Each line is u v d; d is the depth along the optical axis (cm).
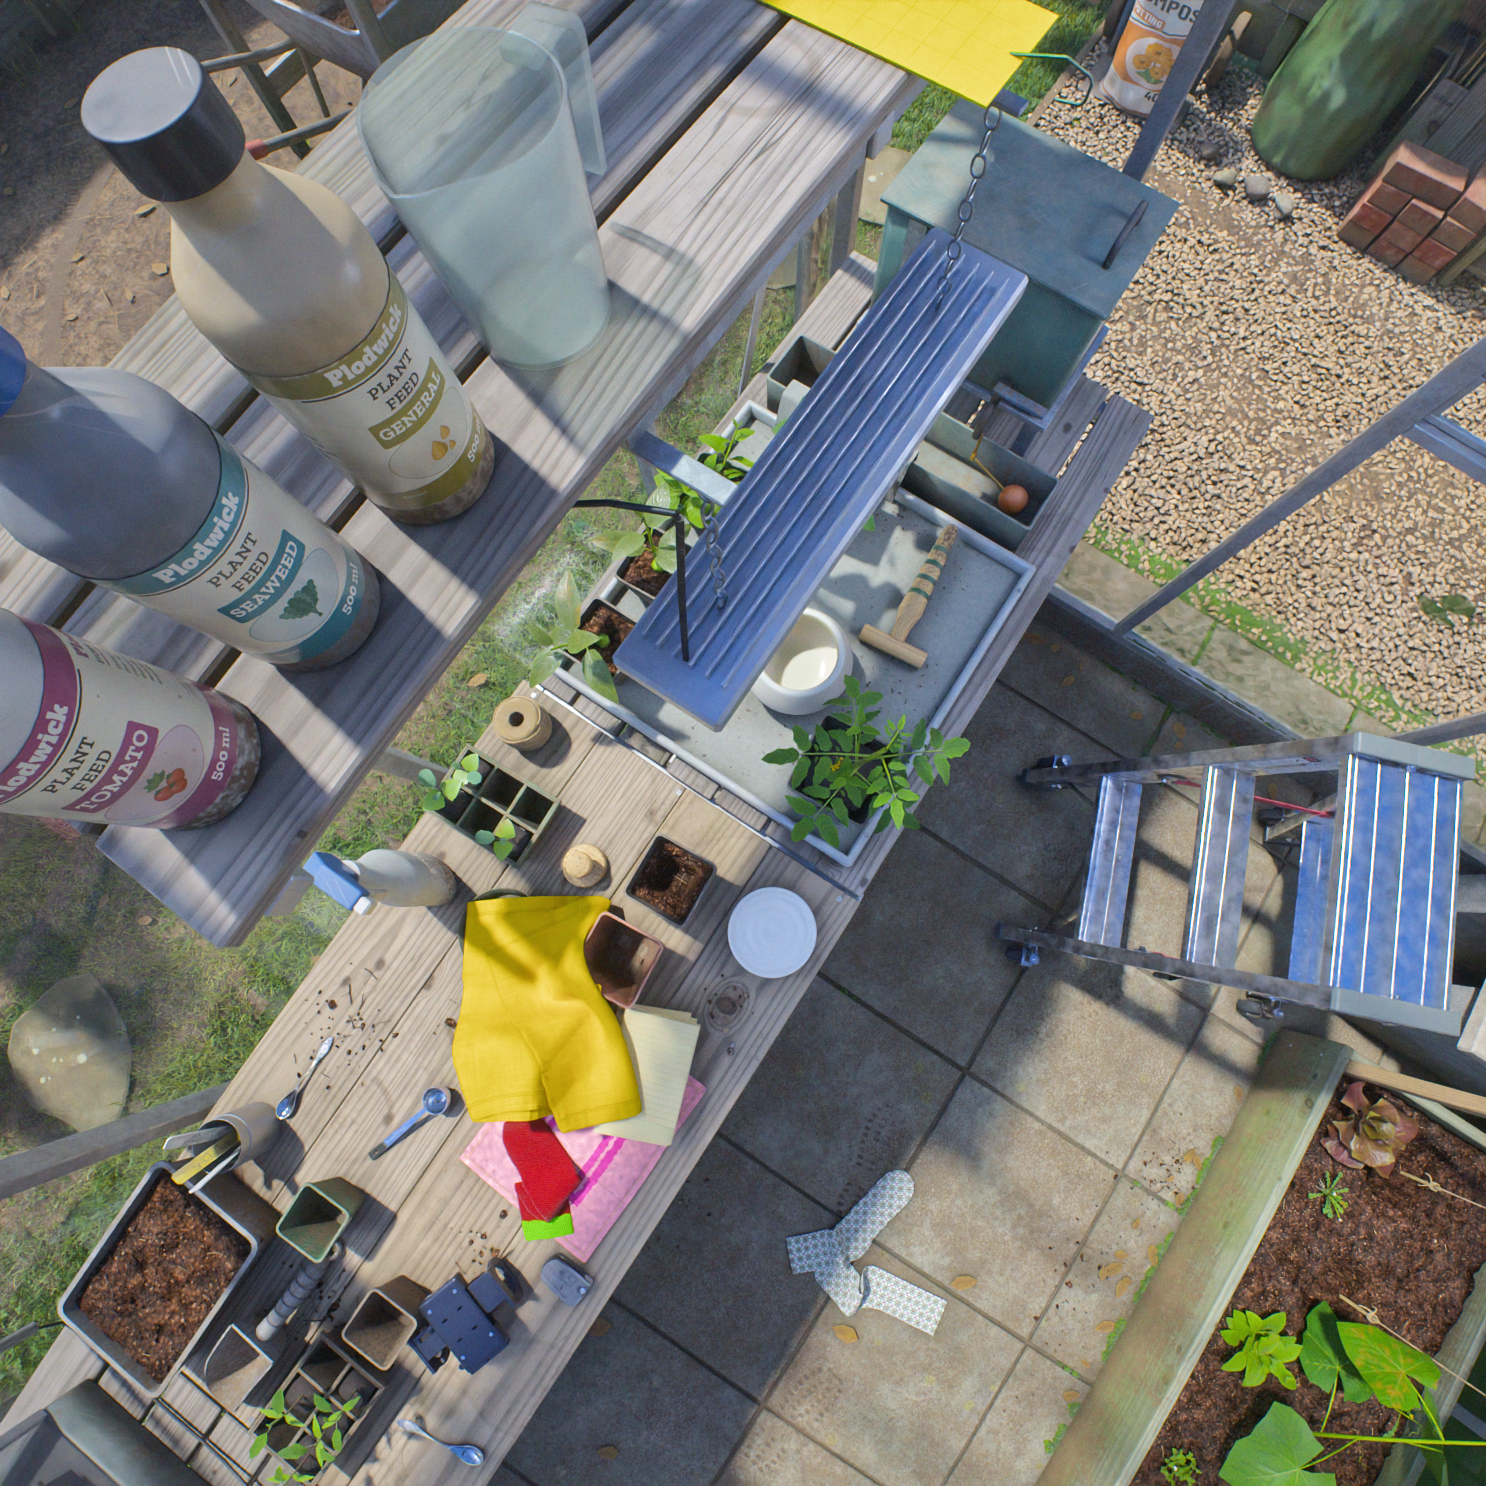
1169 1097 166.3
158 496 21.8
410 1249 88.1
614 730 101.3
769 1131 164.9
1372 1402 139.0
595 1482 150.1
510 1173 89.6
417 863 88.7
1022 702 184.9
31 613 34.8
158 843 32.6
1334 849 103.6
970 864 176.8
